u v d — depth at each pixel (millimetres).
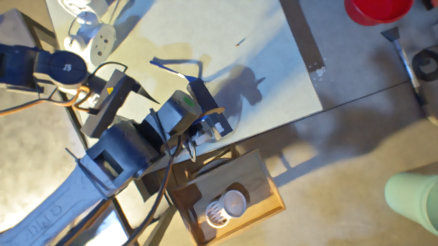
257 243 1303
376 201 1324
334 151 1352
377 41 1416
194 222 882
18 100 652
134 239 305
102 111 368
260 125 622
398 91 1386
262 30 648
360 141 1357
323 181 1335
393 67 1400
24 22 686
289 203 1324
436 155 1348
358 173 1339
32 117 647
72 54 352
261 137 1360
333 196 1327
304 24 1428
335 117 1371
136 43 645
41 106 650
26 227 273
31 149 639
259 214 885
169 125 331
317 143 1356
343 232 1307
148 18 652
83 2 531
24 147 639
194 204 889
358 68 1400
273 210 873
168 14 654
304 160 1347
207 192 893
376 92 1390
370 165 1343
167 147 334
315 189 1331
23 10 1440
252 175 899
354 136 1360
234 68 638
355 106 1377
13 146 640
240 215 825
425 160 1346
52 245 307
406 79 1393
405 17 1431
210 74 636
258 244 1302
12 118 647
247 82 634
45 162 635
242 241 1304
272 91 631
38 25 759
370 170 1341
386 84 1390
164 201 1113
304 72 636
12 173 632
